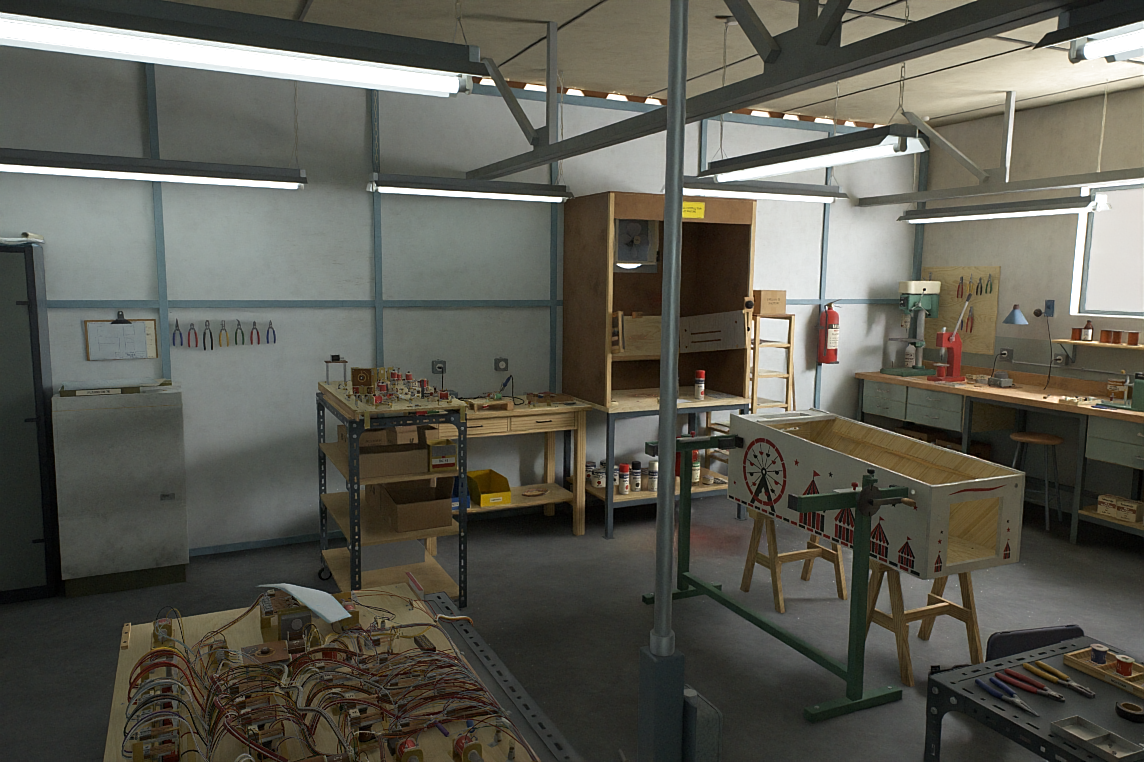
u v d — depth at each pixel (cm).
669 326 101.3
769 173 390.3
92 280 460.3
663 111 324.1
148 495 441.8
